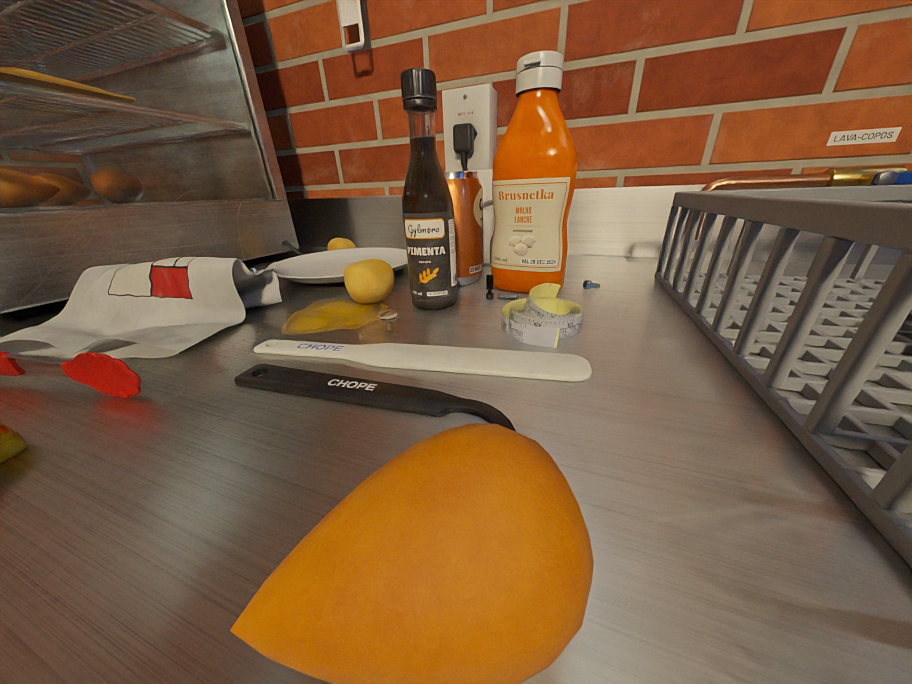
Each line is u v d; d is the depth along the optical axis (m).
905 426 0.136
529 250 0.314
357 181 0.613
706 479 0.120
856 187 0.291
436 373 0.197
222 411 0.169
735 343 0.192
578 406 0.162
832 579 0.089
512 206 0.306
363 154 0.586
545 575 0.055
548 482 0.066
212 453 0.141
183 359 0.226
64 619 0.087
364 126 0.563
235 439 0.149
